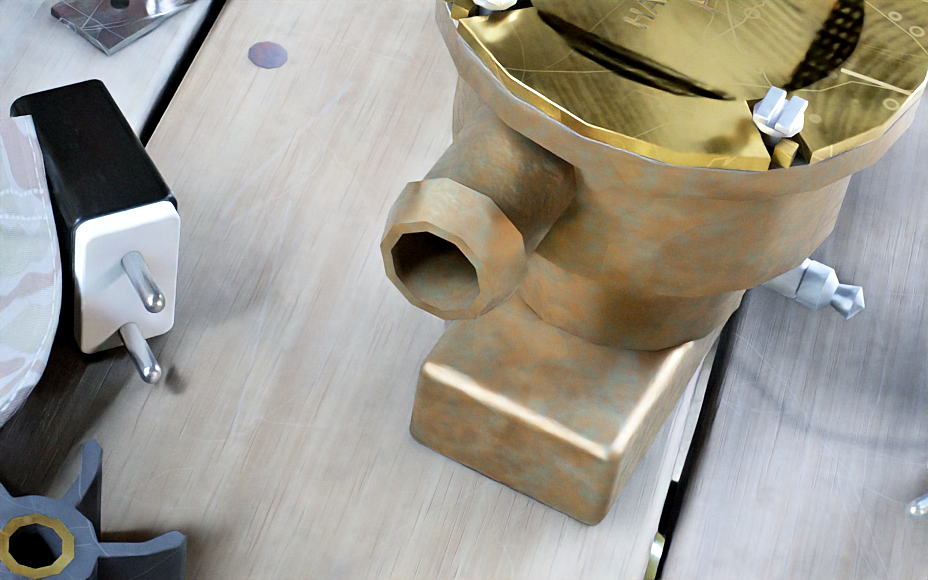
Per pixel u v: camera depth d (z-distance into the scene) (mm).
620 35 394
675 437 452
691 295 408
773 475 448
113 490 418
